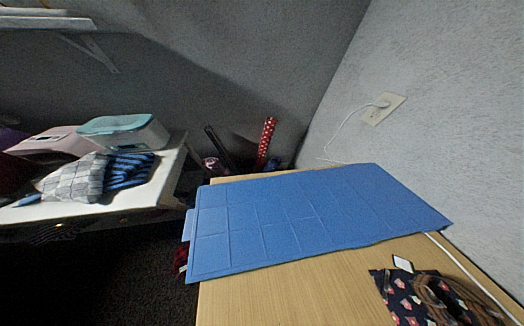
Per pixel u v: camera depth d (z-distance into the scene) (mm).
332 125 578
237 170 929
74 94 457
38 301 628
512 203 208
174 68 430
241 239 252
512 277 218
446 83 254
